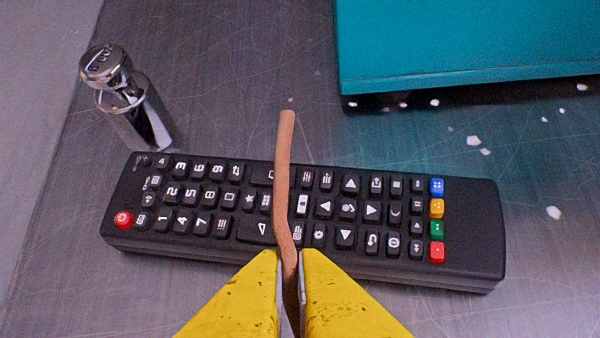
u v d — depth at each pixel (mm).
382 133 225
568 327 170
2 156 1269
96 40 283
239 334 93
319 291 110
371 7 182
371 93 240
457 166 211
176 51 271
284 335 177
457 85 225
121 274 197
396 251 167
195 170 195
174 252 188
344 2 179
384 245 172
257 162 198
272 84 250
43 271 201
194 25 283
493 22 191
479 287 169
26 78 1434
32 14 1612
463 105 230
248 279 116
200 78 257
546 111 224
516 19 190
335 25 191
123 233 185
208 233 181
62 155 236
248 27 277
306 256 129
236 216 184
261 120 237
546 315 173
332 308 102
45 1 1647
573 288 177
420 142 220
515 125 221
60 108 1350
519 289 179
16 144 1289
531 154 211
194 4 294
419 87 225
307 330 97
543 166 207
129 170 202
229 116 240
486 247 168
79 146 238
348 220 179
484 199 179
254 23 279
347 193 184
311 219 181
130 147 227
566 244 187
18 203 1179
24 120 1336
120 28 287
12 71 1458
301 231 175
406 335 92
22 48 1515
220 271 194
